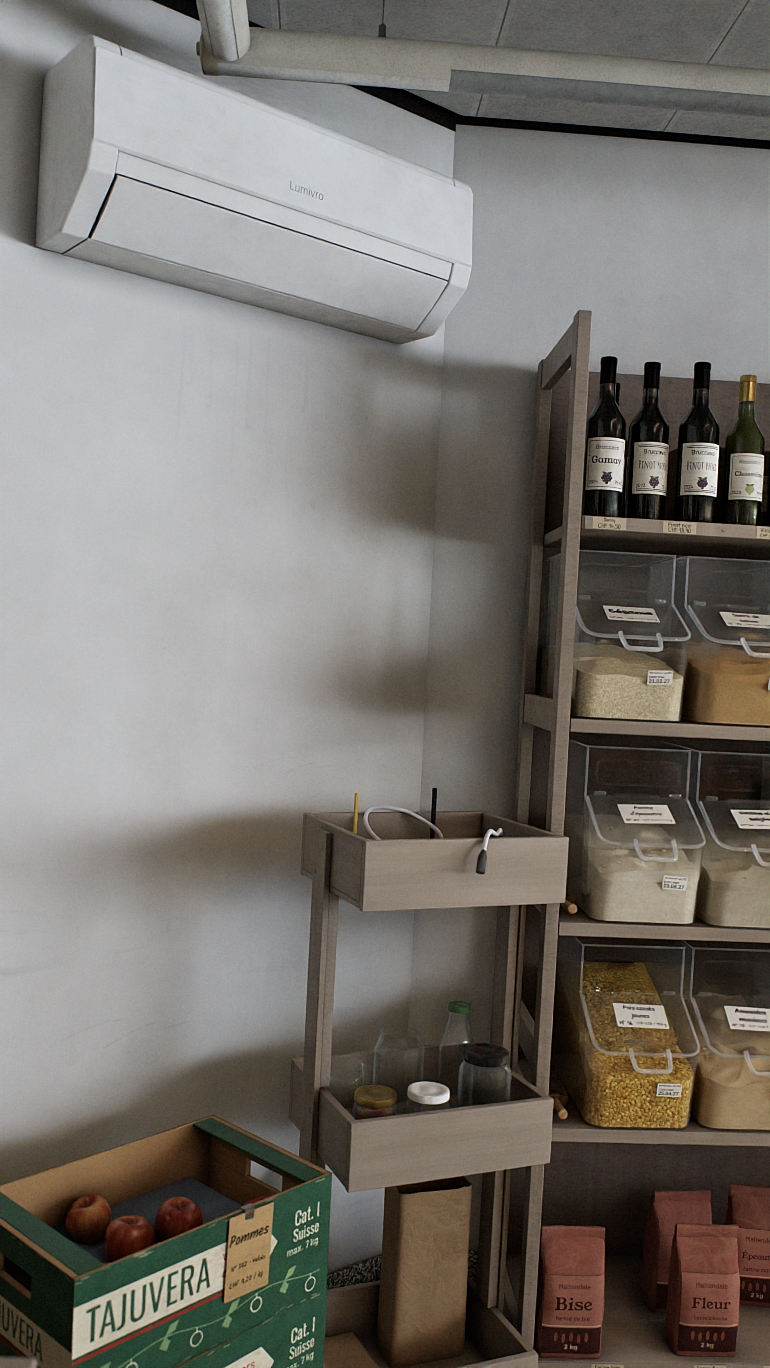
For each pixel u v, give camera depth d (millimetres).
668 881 2096
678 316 2507
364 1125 1853
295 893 2314
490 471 2496
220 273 2006
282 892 2293
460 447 2491
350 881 1886
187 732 2140
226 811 2202
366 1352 2115
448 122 2454
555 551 2470
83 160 1759
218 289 2089
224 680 2184
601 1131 2114
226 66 1936
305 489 2277
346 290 2139
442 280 2211
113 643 2037
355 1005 2426
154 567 2080
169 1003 2146
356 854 1866
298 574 2277
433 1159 1905
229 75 1976
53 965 1998
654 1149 2521
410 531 2452
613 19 2040
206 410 2129
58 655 1974
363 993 2438
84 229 1839
